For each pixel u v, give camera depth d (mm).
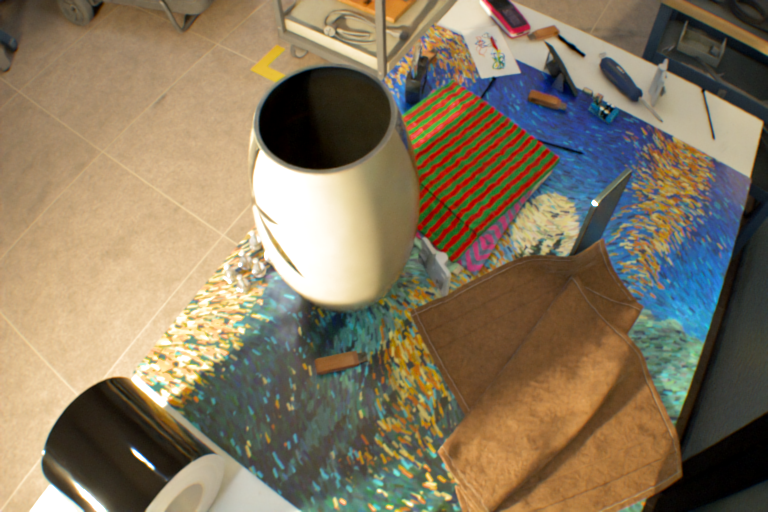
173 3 2043
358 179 508
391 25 1905
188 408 694
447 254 785
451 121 887
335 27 1858
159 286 1604
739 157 894
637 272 784
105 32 2207
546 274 778
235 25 2188
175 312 1562
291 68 2049
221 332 747
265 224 568
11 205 1763
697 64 1405
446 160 848
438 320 750
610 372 687
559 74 940
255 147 521
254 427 683
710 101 960
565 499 630
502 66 996
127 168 1829
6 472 1319
